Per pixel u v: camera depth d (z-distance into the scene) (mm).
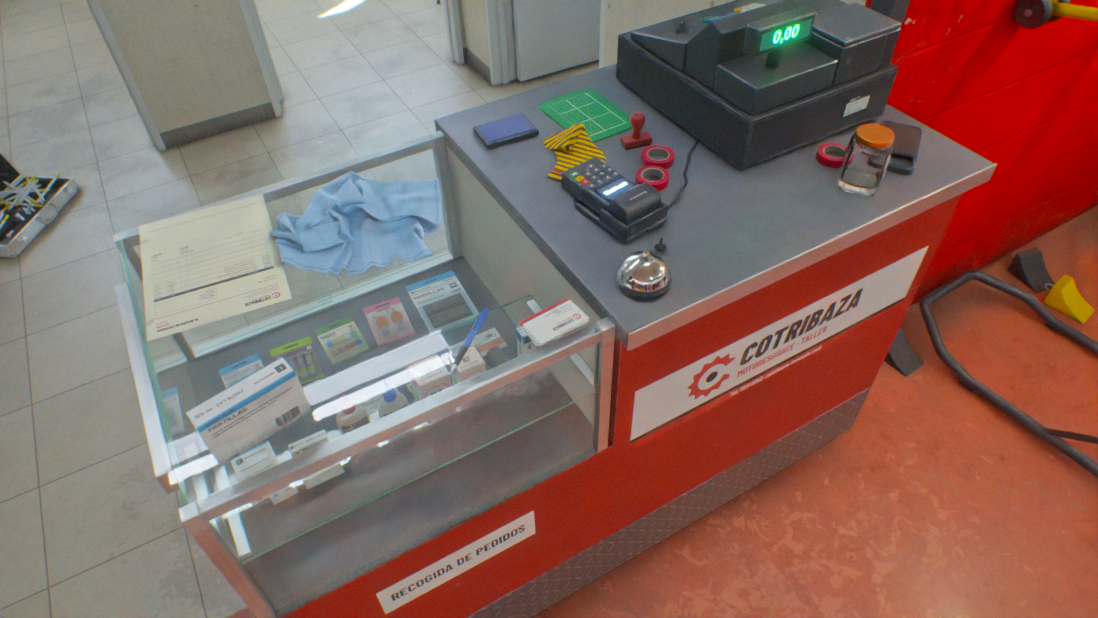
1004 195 2202
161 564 1812
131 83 2923
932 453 1979
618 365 1139
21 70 3727
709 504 1738
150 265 1166
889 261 1405
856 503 1880
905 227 1348
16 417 2148
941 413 2071
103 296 2508
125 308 1145
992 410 2074
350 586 1139
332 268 1135
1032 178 2231
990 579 1729
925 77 1579
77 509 1926
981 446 1990
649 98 1455
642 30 1432
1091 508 1851
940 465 1952
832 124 1345
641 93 1473
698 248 1160
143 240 1211
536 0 3241
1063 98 1994
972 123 1816
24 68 3742
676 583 1745
